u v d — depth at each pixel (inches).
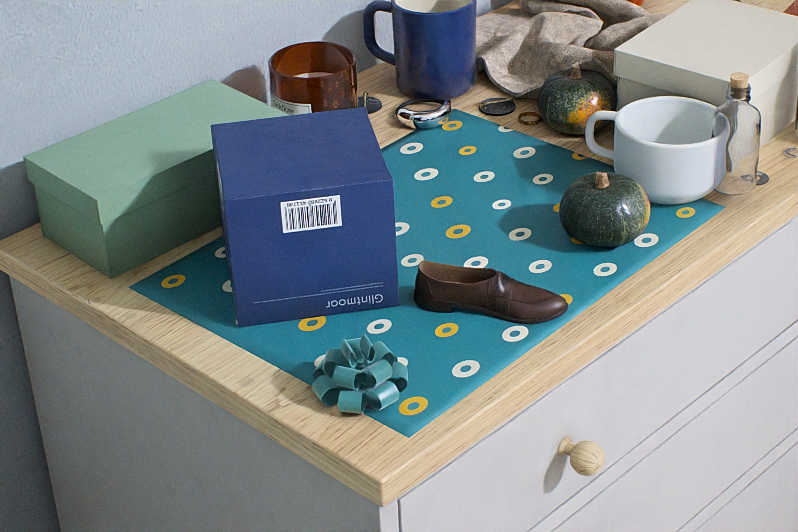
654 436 52.29
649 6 66.07
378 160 46.06
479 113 58.19
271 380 44.48
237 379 44.58
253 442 45.29
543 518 48.87
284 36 58.85
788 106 55.92
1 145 51.19
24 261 50.44
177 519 50.98
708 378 53.69
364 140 47.16
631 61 54.32
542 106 56.05
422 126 57.04
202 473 48.37
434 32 57.43
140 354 47.16
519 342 45.61
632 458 51.69
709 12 56.98
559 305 46.36
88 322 48.75
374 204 45.41
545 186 53.34
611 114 52.51
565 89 55.45
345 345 43.01
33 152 50.42
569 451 47.64
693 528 57.20
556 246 50.03
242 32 57.22
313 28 59.83
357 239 45.90
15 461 56.53
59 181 48.99
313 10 59.49
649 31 55.75
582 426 48.44
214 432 46.72
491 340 45.74
